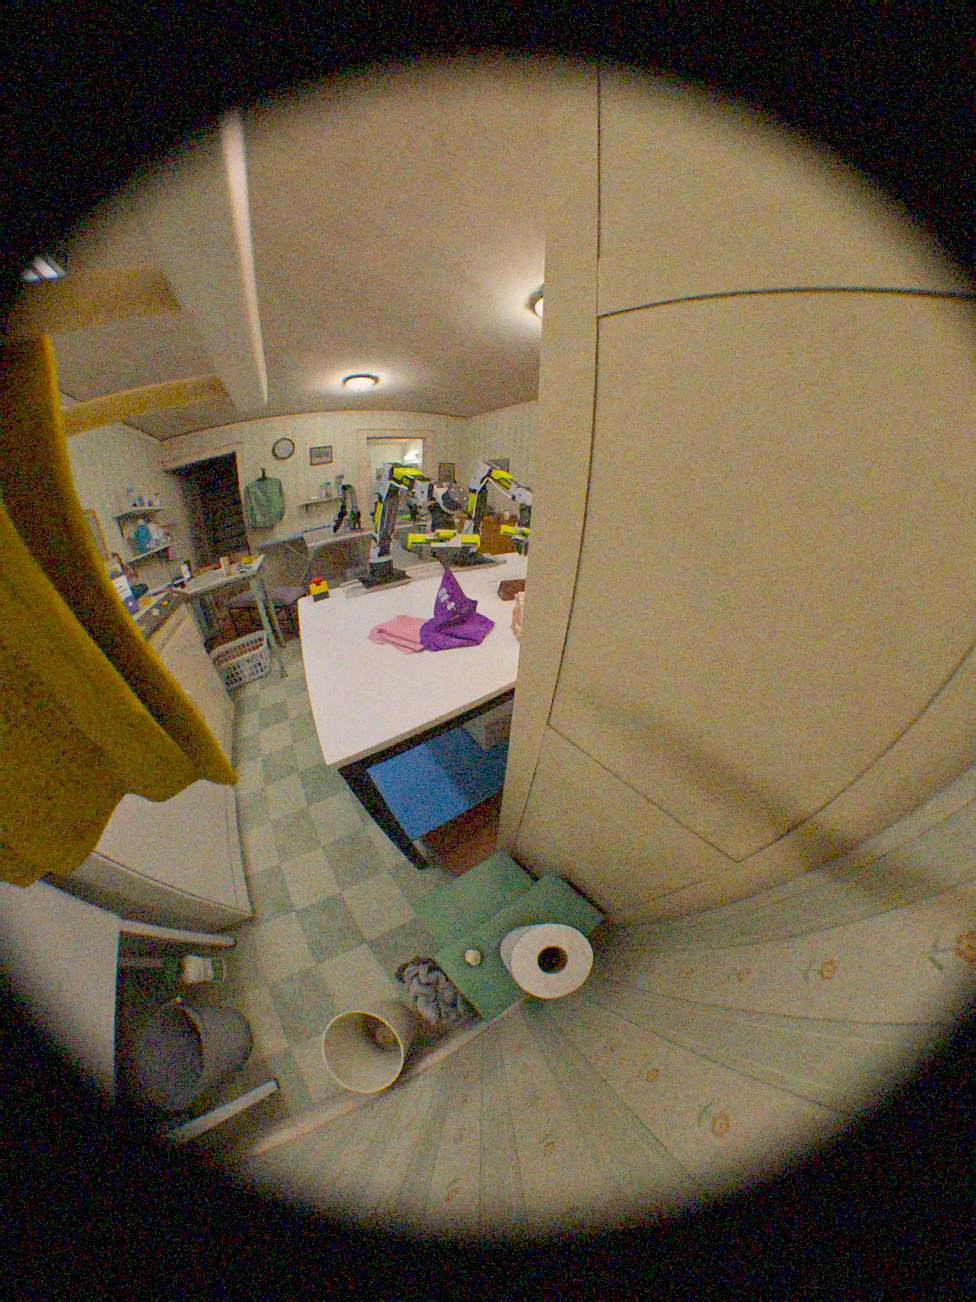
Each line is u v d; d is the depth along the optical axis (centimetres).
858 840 7.8
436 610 69.8
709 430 13.0
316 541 191.6
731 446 12.4
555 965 22.4
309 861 75.5
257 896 54.5
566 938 23.7
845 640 9.8
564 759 40.7
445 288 61.7
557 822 49.4
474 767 104.7
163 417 75.5
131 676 5.2
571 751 38.8
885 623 7.0
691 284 6.4
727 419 11.5
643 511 20.7
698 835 23.8
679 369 11.9
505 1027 25.3
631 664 27.2
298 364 102.5
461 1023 33.7
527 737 46.9
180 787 7.7
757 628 15.9
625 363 14.6
